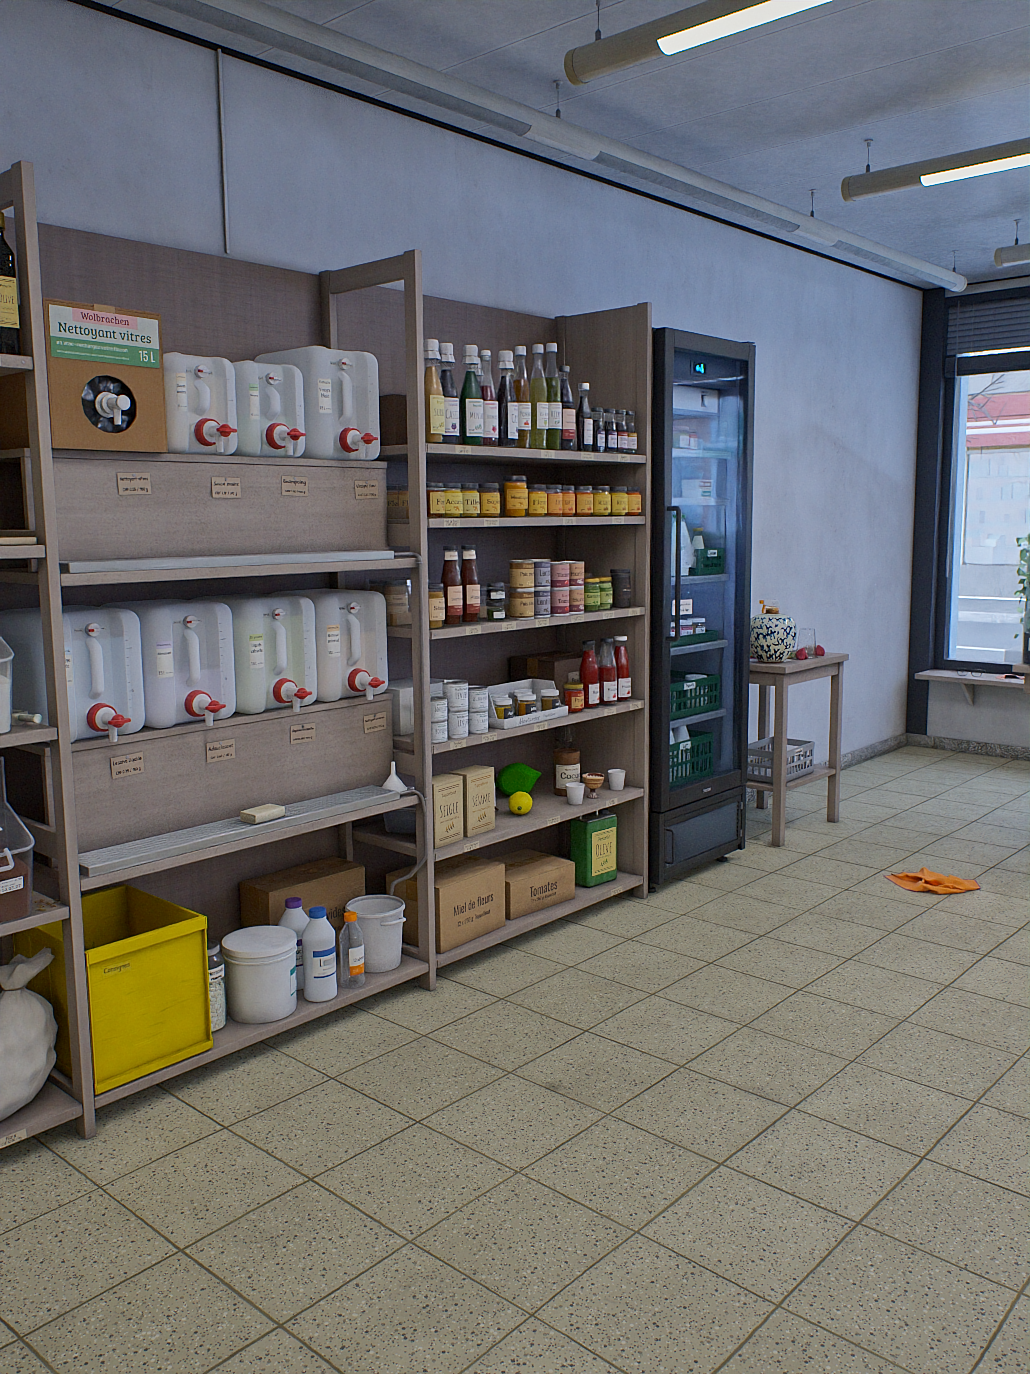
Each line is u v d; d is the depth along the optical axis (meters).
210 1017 2.701
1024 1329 1.878
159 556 2.630
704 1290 1.979
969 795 5.419
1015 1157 2.378
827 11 2.769
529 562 3.405
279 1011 2.864
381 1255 2.081
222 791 2.813
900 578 6.372
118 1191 2.287
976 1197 2.240
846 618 5.919
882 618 6.243
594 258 4.159
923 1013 3.065
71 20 2.671
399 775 3.609
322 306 3.224
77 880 2.410
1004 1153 2.393
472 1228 2.158
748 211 3.945
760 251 4.993
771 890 4.078
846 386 5.697
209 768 2.780
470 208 3.677
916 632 6.496
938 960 3.427
